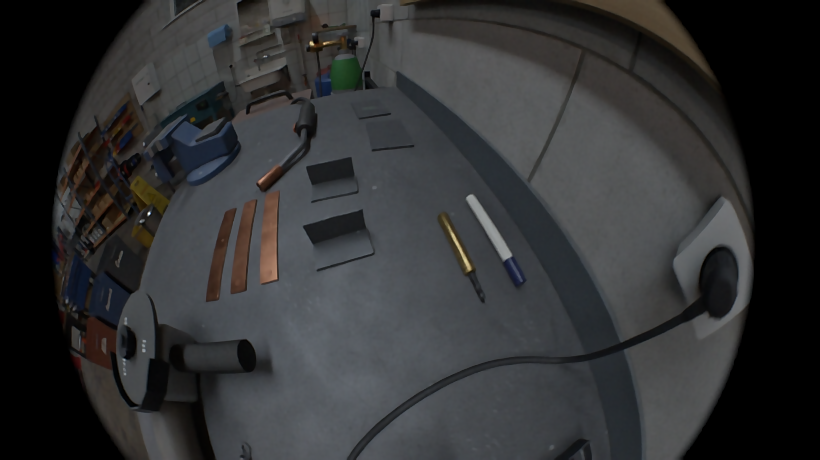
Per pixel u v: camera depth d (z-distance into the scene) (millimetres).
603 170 136
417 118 452
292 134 413
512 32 161
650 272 99
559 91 150
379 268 233
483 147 301
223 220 263
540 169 220
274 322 190
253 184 314
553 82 151
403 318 202
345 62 630
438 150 370
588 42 84
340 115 462
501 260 242
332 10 1287
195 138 293
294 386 156
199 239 244
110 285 517
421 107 477
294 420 136
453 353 183
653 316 92
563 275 204
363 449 128
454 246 238
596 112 120
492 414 146
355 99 533
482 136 298
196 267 216
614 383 118
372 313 204
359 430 139
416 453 127
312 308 203
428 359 180
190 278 206
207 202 291
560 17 91
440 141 391
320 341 185
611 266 146
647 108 66
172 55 689
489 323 199
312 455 117
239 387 144
